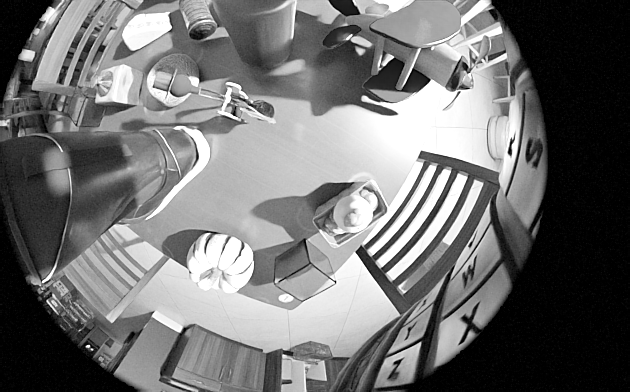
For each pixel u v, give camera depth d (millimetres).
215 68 282
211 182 311
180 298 1300
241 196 312
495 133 778
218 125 296
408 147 283
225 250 255
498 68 741
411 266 308
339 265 324
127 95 261
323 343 1348
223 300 1256
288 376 972
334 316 1242
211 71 283
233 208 316
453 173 322
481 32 398
